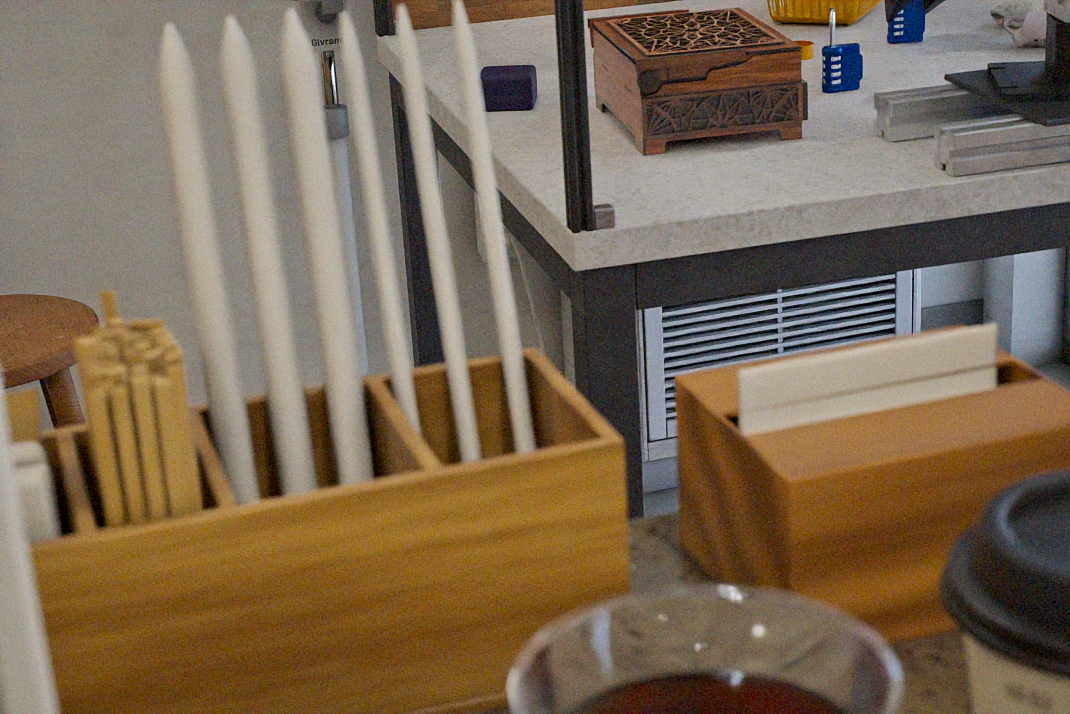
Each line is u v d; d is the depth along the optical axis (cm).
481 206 74.1
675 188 176.3
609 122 200.0
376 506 65.0
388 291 73.0
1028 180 175.0
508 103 206.4
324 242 71.2
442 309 73.7
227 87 69.8
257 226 70.4
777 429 72.1
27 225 281.6
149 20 277.3
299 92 70.3
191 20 279.1
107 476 62.4
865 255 174.4
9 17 271.3
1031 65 188.9
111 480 62.5
